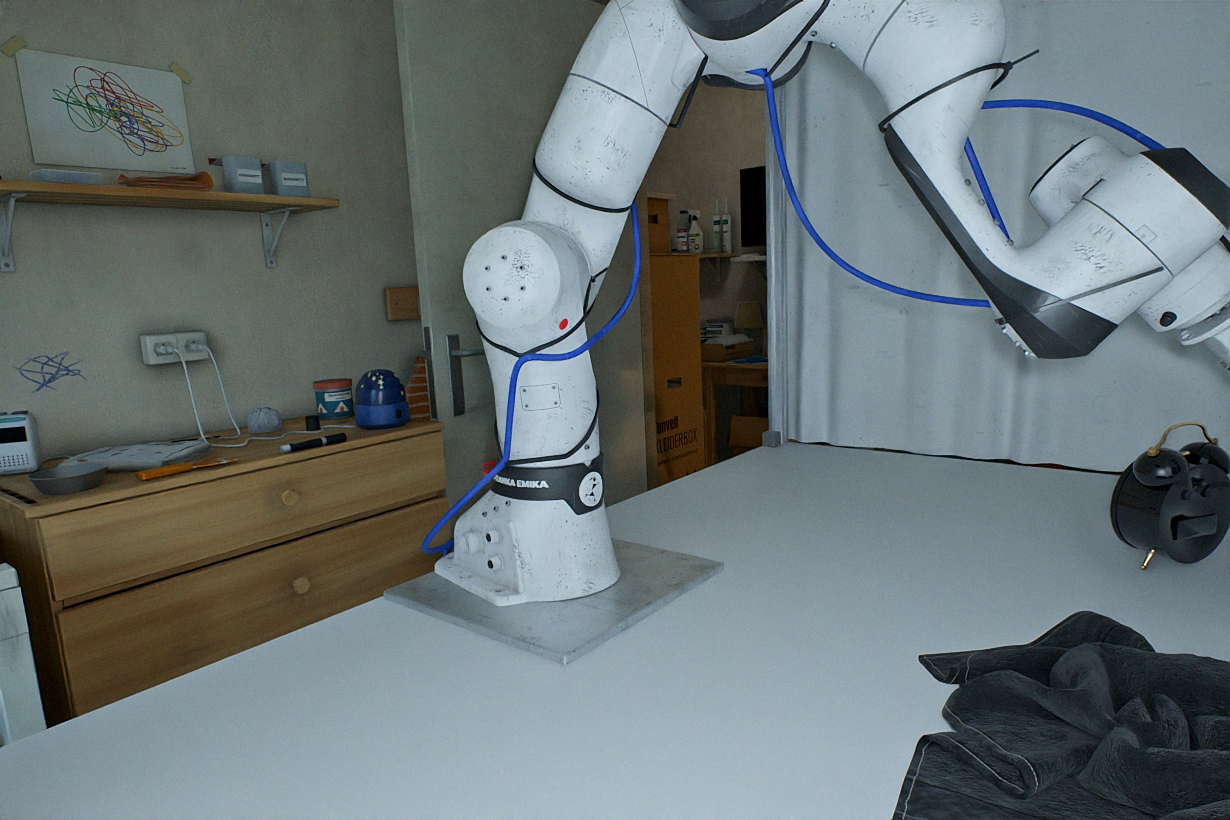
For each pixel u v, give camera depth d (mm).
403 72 1819
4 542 1337
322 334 1998
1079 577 839
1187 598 776
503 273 697
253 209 1792
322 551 1556
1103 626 644
